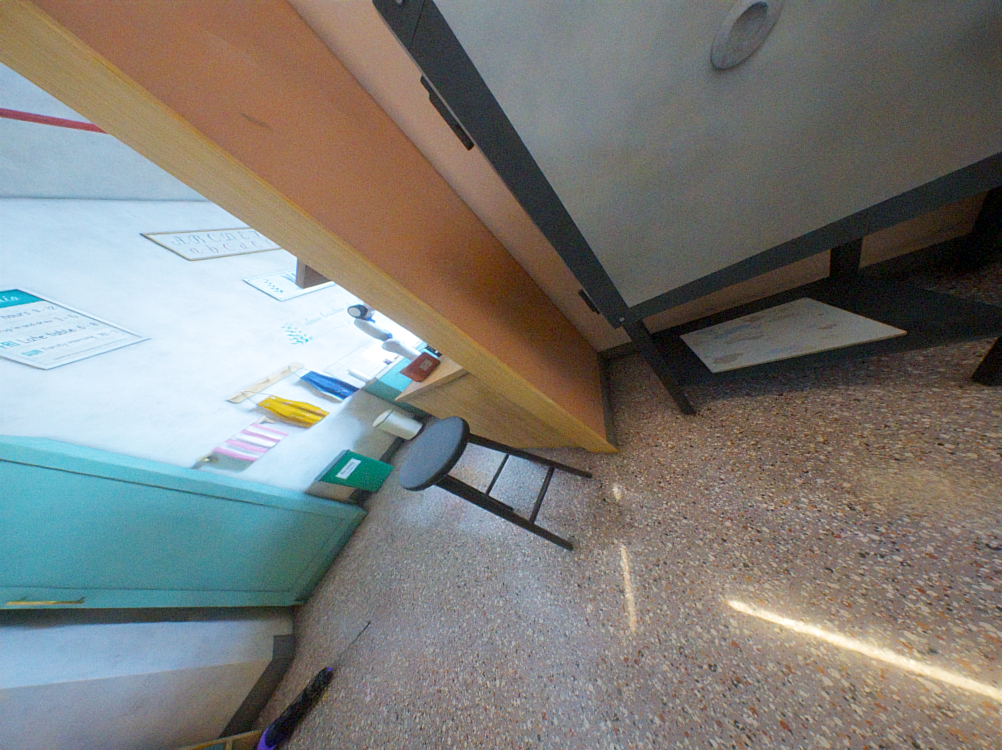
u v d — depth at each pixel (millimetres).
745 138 206
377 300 418
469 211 772
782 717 326
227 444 1576
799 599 386
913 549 359
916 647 308
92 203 1663
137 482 1093
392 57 551
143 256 1732
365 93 596
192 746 751
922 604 326
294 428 1933
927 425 440
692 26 169
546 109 219
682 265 306
